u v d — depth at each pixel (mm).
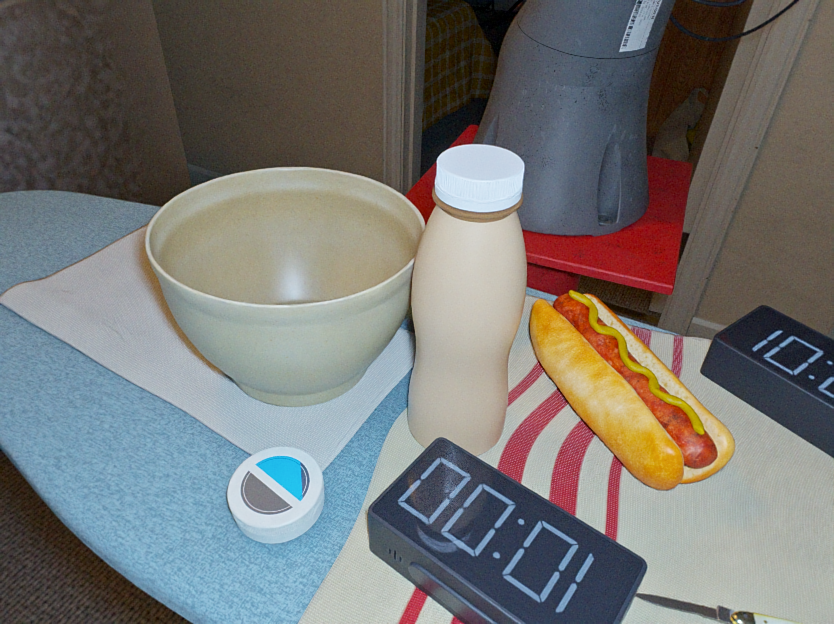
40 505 1332
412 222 400
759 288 1599
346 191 437
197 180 2370
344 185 436
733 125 1461
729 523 347
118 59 1331
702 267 1623
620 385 363
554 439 390
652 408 356
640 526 343
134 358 434
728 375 421
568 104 663
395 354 444
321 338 330
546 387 426
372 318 341
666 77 2853
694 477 351
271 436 383
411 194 792
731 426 404
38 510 1322
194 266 413
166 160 1535
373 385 419
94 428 387
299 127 2020
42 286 489
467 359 324
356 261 455
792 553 335
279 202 443
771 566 328
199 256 417
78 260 529
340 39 1780
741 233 1546
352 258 456
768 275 1571
